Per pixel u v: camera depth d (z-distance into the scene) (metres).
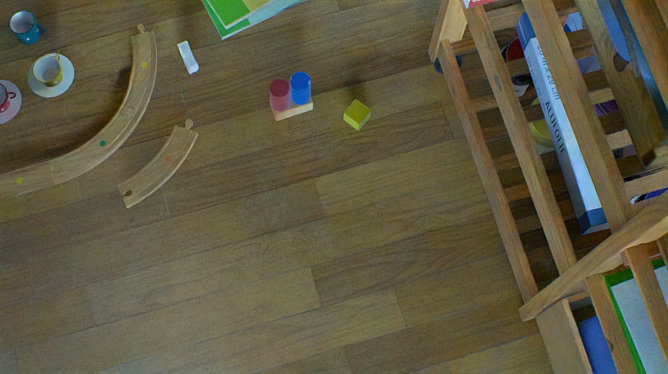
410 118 1.611
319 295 1.522
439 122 1.611
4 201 1.550
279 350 1.495
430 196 1.573
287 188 1.571
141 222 1.547
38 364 1.477
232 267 1.531
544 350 1.507
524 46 1.313
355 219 1.559
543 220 1.272
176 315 1.506
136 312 1.505
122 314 1.504
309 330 1.506
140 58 1.616
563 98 1.074
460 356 1.501
